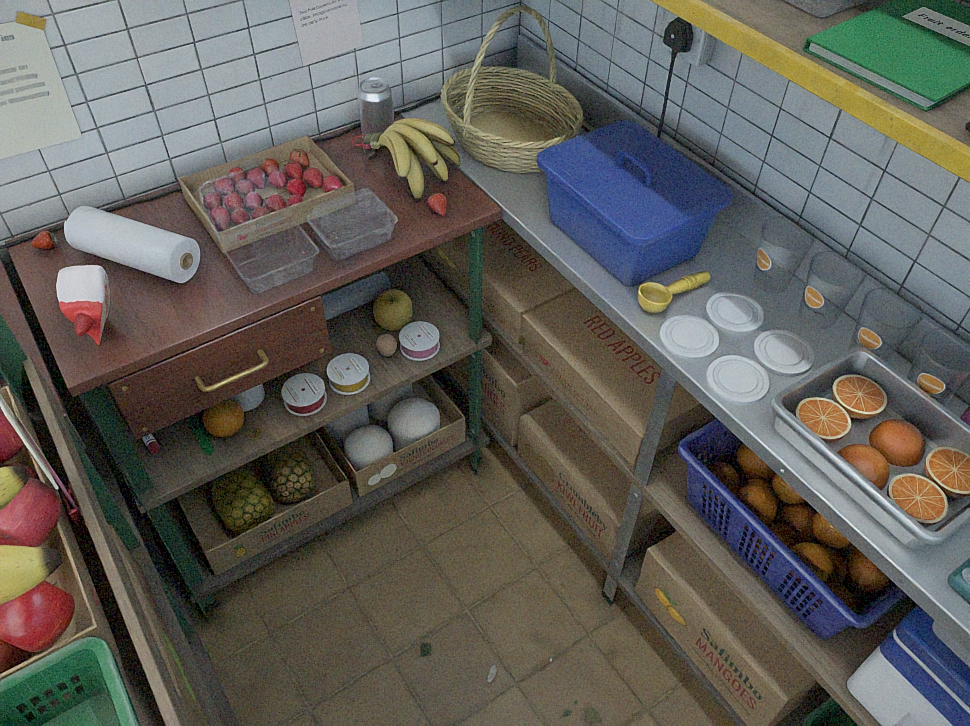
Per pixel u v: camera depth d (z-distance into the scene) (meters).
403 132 1.478
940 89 0.805
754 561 1.392
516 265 1.771
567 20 1.644
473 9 1.692
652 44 1.471
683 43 1.334
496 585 1.928
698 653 1.643
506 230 1.850
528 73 1.648
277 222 1.427
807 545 1.312
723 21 0.929
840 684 1.285
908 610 1.369
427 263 2.109
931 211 1.147
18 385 1.083
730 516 1.380
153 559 1.818
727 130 1.405
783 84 1.268
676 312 1.324
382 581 1.931
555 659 1.812
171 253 1.299
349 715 1.726
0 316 1.006
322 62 1.572
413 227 1.459
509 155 1.519
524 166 1.541
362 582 1.928
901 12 0.915
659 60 1.473
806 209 1.332
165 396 1.320
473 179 1.558
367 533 2.015
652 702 1.752
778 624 1.350
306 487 1.867
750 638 1.519
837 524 1.087
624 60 1.551
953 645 1.090
